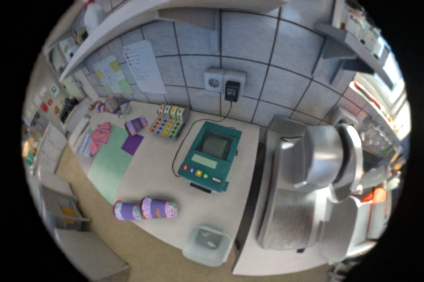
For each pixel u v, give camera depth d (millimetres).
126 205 291
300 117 408
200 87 456
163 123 519
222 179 292
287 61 260
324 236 148
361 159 110
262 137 609
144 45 321
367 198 173
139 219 287
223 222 326
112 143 497
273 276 511
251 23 205
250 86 384
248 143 490
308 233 207
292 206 273
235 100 360
